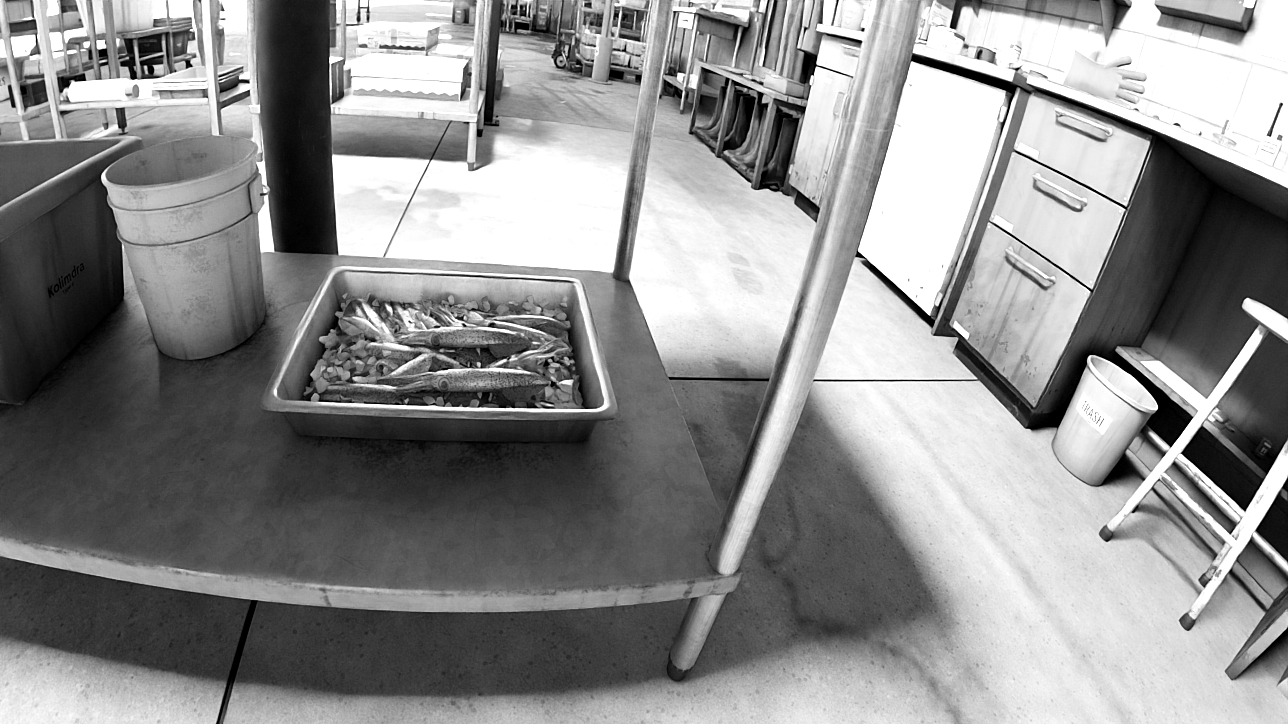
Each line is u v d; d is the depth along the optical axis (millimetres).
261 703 488
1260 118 875
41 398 463
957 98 1579
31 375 454
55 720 362
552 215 1939
